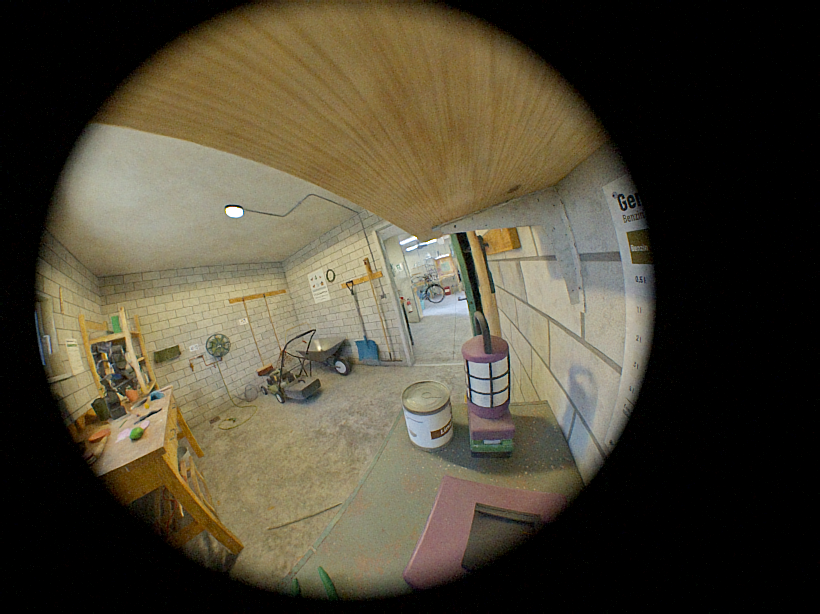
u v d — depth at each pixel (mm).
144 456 325
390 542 116
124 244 1005
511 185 119
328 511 631
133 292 1462
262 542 434
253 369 2599
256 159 53
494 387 201
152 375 1419
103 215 629
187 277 2085
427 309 5296
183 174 775
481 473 170
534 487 105
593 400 96
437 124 52
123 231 875
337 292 2788
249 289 2885
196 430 1551
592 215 83
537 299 266
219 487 789
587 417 100
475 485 133
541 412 209
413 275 7859
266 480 889
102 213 612
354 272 2522
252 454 1174
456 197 136
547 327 233
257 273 3074
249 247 2347
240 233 1859
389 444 307
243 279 2828
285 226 2099
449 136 59
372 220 2197
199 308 2156
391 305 2259
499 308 682
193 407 1726
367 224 2252
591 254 98
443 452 241
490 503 102
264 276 3182
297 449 1208
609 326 82
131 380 467
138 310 1485
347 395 1956
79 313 696
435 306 5343
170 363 1672
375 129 53
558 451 126
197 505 379
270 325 3063
